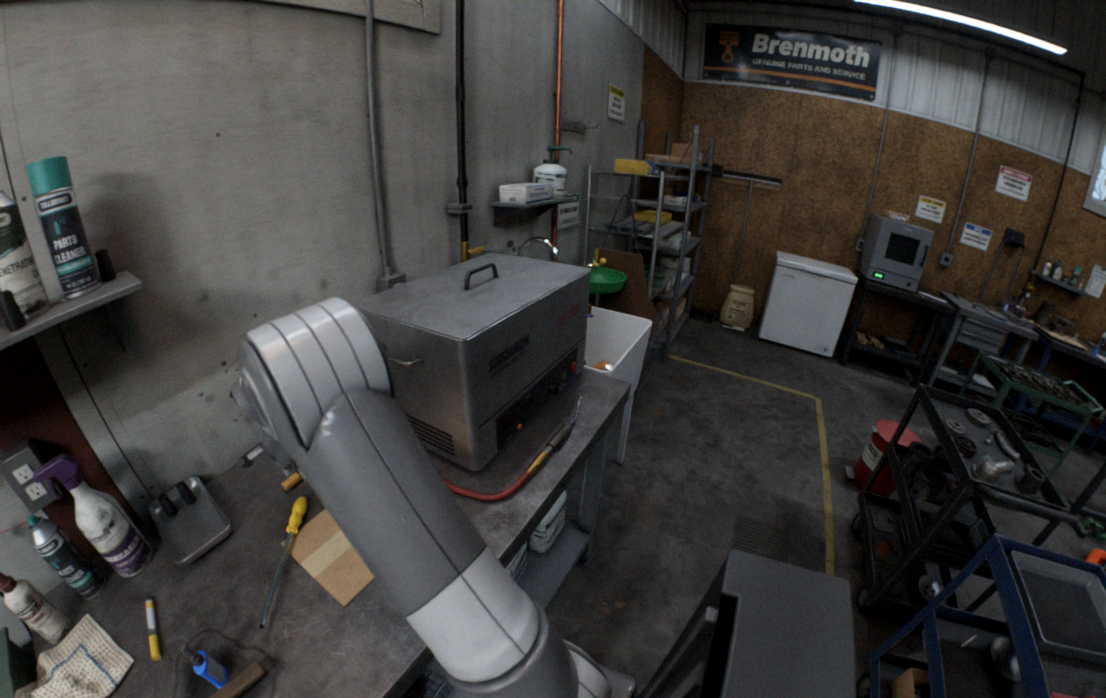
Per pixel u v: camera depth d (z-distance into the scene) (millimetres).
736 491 1979
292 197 796
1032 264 2231
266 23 573
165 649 422
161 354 622
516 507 781
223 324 736
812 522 1756
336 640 509
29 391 392
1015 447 987
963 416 1190
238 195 681
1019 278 2358
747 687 174
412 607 263
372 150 931
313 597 568
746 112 3220
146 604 465
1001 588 558
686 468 2145
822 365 3275
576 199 2057
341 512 253
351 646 505
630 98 2337
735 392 2846
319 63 718
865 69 2448
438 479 297
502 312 792
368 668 479
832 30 2449
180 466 698
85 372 486
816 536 1677
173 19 418
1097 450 1920
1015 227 2227
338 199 908
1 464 330
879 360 3422
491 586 287
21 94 257
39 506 392
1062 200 1840
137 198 500
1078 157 1600
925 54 2099
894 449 1488
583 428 1011
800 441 2332
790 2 2460
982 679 597
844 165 2963
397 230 1115
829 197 3170
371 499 252
